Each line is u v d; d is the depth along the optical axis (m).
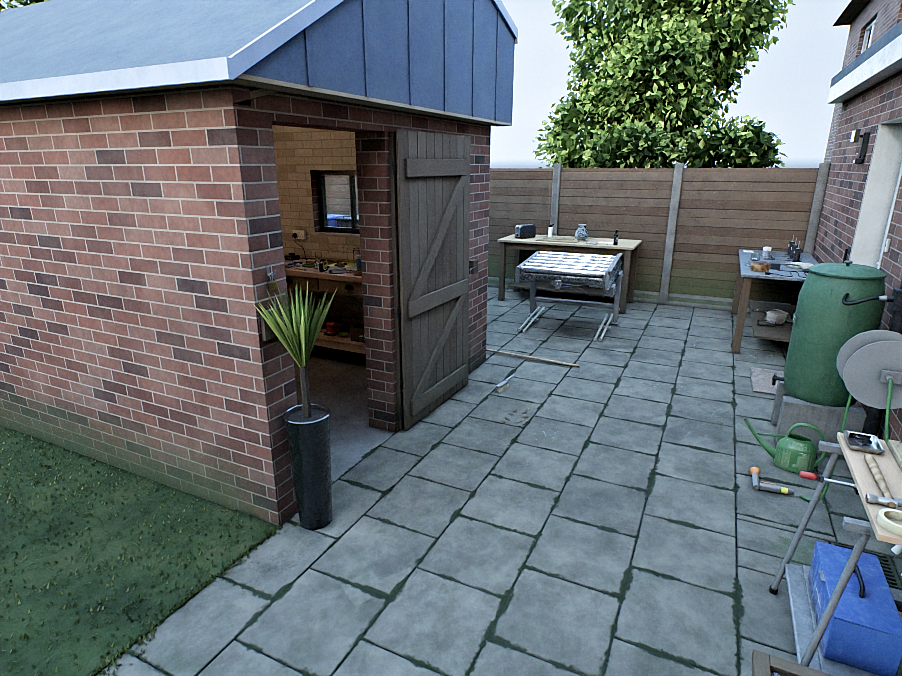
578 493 3.131
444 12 3.403
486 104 4.165
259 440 2.741
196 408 2.899
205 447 2.956
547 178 7.588
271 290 2.580
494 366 5.104
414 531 2.807
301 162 5.349
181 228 2.578
